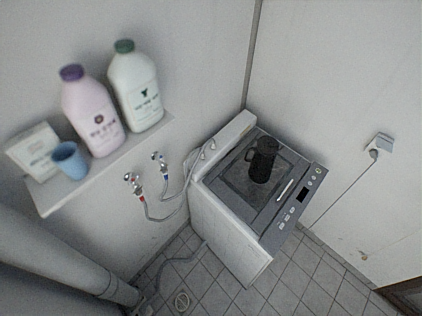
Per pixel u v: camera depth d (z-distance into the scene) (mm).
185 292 1729
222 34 1048
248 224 1077
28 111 592
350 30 942
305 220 1883
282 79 1319
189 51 938
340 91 1105
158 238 1706
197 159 1166
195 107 1185
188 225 2055
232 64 1249
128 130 787
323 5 967
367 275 1668
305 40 1102
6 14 469
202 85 1133
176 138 1197
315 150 1414
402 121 975
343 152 1273
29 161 596
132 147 738
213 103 1307
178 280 1780
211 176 1248
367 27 894
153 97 731
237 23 1093
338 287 1735
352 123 1145
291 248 1919
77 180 660
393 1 800
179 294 1722
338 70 1061
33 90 577
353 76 1026
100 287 1077
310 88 1216
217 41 1046
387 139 1023
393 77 917
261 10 1190
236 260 1450
